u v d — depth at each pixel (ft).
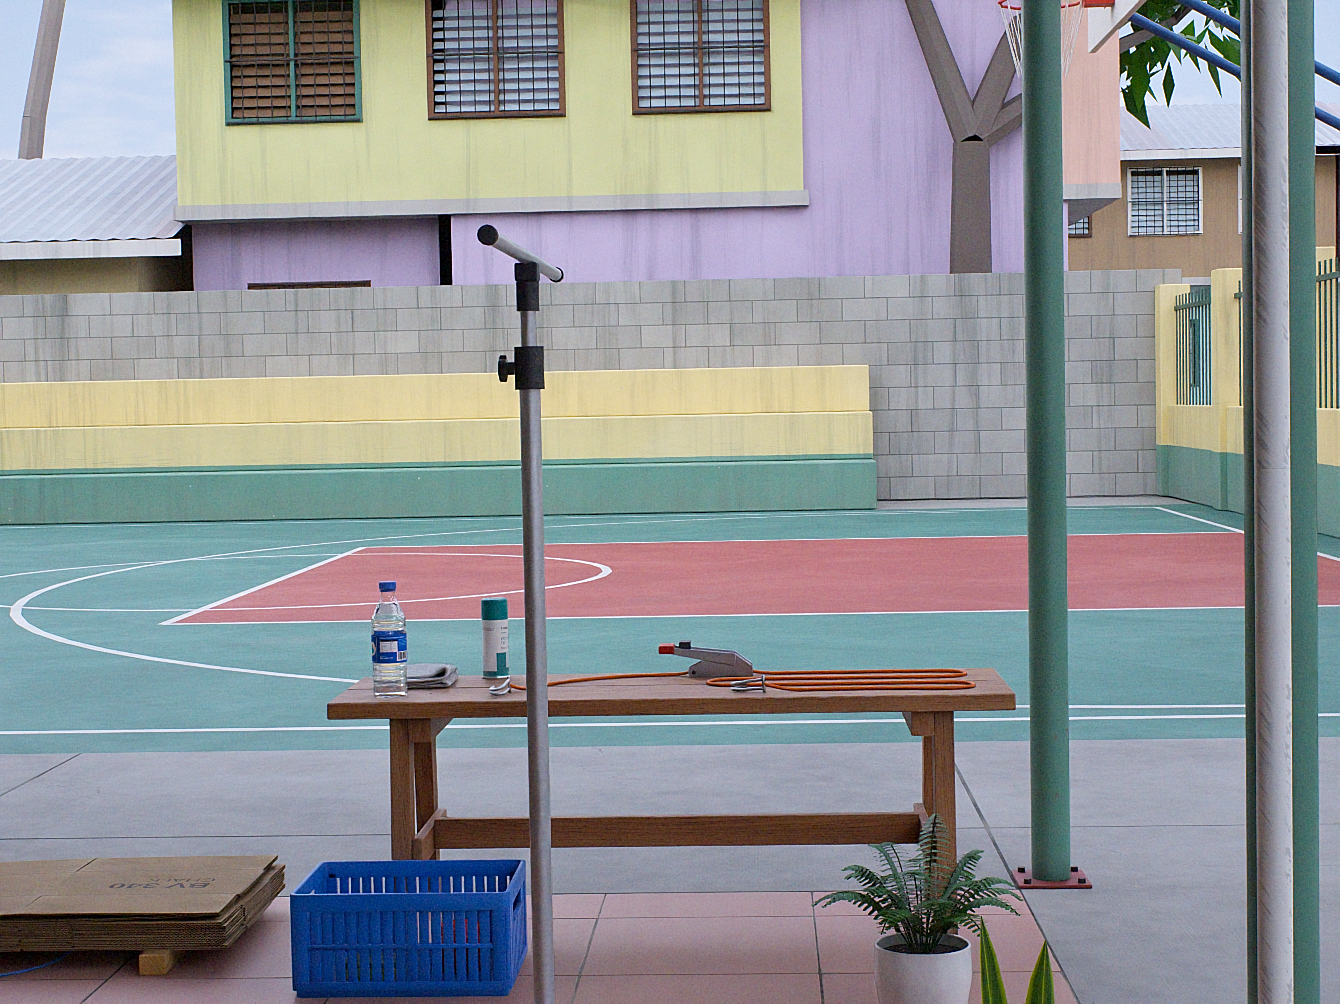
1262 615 5.061
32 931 12.318
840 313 63.943
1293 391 7.498
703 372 62.245
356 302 64.569
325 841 15.803
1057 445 13.810
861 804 16.801
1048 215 13.727
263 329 64.734
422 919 11.598
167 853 15.493
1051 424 13.793
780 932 12.859
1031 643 13.938
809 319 63.993
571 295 64.272
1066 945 12.424
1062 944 12.449
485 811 16.830
